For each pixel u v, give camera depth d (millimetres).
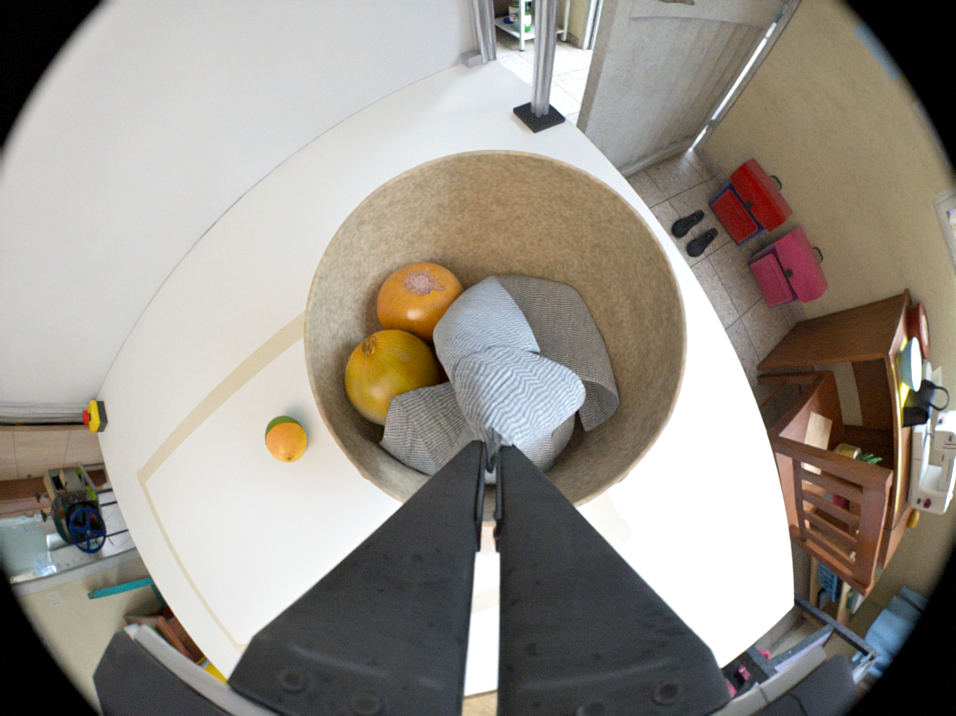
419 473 273
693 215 1100
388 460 262
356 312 299
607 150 894
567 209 271
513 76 431
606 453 250
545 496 78
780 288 941
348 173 440
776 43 325
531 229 315
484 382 135
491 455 104
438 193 270
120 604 561
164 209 346
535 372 162
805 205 726
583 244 295
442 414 237
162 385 454
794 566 944
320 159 449
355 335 301
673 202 1172
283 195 450
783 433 650
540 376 161
